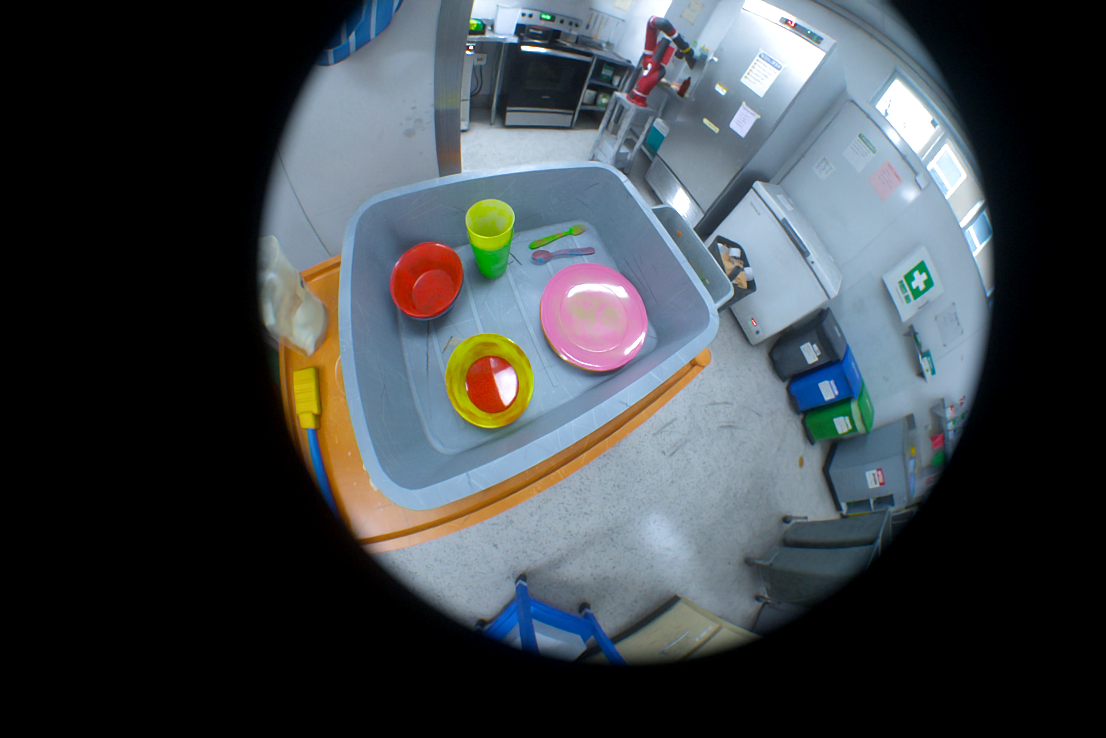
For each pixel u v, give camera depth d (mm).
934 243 793
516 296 383
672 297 416
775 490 1174
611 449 1053
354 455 134
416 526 132
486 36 1227
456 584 339
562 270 417
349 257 168
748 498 1095
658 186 2161
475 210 309
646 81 1631
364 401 123
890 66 668
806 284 1353
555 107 2163
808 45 795
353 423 102
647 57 1607
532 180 384
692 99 1598
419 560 329
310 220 208
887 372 1194
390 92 203
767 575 621
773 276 1554
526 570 540
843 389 1287
